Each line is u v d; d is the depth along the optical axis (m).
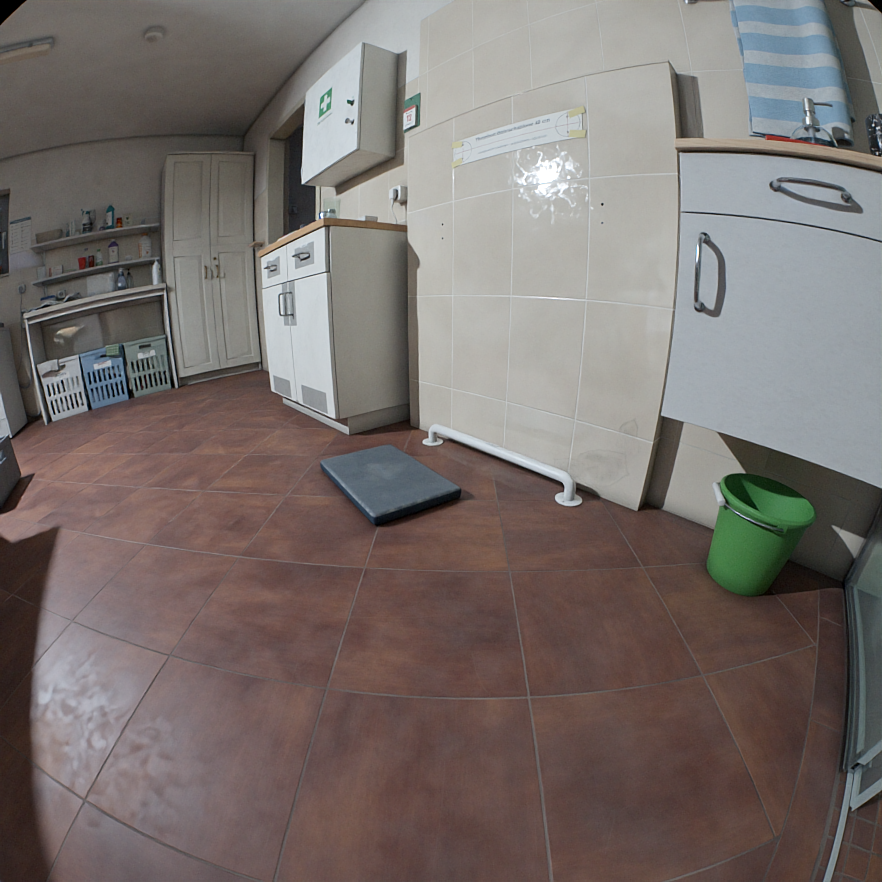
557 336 1.022
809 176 0.321
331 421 1.626
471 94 0.964
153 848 0.223
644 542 0.852
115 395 2.353
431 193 1.172
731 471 0.820
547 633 0.616
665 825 0.288
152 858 0.210
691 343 0.590
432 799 0.357
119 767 0.306
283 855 0.267
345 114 1.176
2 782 0.180
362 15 1.102
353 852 0.286
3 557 0.631
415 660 0.567
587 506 1.018
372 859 0.280
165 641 0.539
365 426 1.579
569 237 0.890
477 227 1.090
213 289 2.636
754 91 0.387
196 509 0.969
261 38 1.200
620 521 0.943
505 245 1.042
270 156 2.184
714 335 0.554
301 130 2.597
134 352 2.364
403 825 0.323
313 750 0.408
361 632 0.617
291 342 1.604
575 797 0.348
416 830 0.318
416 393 1.557
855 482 0.572
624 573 0.753
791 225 0.383
